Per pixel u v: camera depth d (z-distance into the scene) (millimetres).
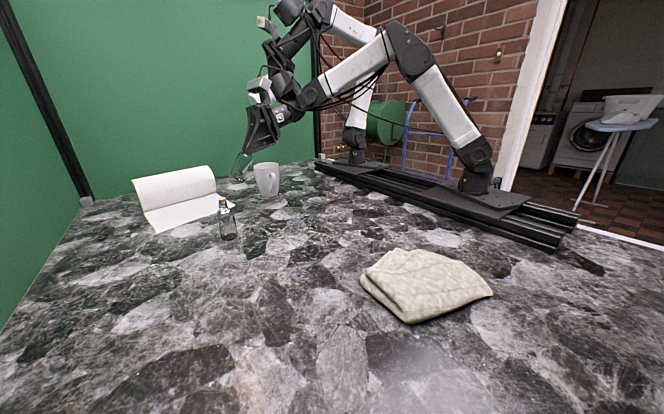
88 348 317
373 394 253
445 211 613
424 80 530
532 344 296
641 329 308
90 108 770
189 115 931
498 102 1400
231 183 962
